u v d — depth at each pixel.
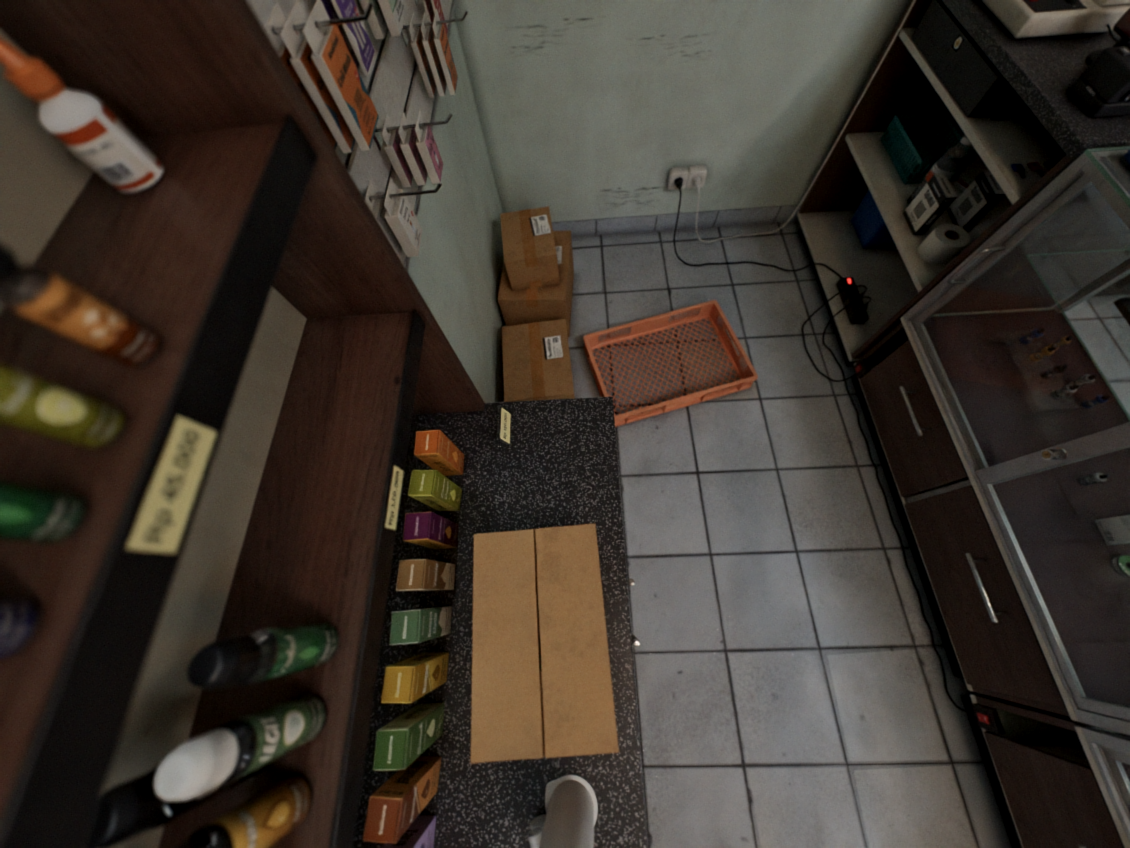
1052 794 0.938
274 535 0.394
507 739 0.438
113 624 0.166
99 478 0.187
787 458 1.557
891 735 1.201
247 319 0.242
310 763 0.318
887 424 1.416
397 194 0.600
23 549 0.175
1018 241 0.974
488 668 0.467
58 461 0.192
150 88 0.270
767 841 1.126
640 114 1.560
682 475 1.558
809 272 1.904
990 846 1.090
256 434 0.416
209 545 0.359
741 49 1.376
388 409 0.441
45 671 0.155
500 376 1.698
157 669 0.310
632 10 1.276
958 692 1.231
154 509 0.184
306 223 0.373
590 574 0.500
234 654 0.253
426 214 0.954
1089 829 0.867
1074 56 0.937
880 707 1.230
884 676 1.260
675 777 1.196
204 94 0.274
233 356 0.231
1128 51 0.797
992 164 1.027
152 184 0.271
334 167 0.326
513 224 1.573
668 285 1.928
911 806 1.134
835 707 1.238
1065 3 0.935
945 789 1.144
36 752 0.141
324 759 0.319
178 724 0.324
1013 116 1.085
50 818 0.143
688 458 1.583
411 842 0.474
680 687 1.285
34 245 0.251
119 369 0.212
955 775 1.154
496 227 1.766
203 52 0.253
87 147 0.241
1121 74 0.793
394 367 0.463
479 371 1.365
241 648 0.258
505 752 0.434
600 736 0.434
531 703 0.450
